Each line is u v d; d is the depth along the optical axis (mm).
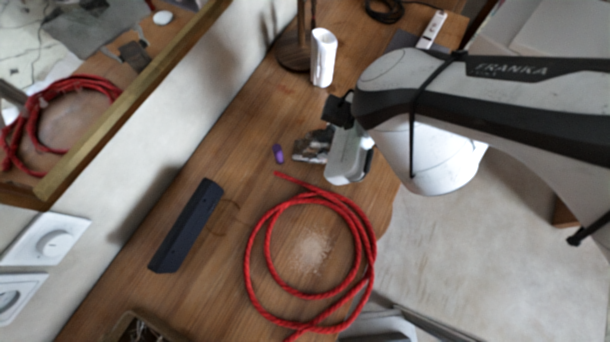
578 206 132
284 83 665
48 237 356
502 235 1284
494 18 1140
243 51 602
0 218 309
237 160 590
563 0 1107
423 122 207
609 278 1218
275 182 572
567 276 1220
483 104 158
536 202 1343
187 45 407
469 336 645
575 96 127
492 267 1232
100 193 421
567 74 137
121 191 459
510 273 1223
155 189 539
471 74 176
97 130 350
